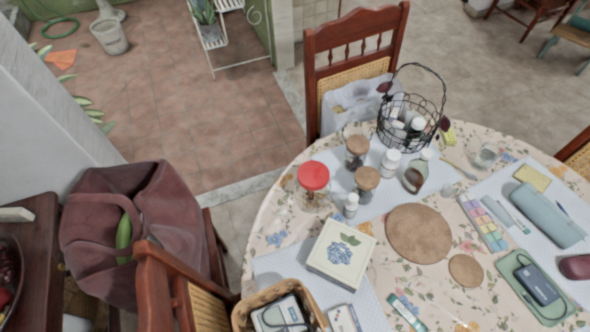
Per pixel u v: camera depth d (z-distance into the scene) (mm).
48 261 946
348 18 1022
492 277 854
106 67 2634
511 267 865
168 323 572
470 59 2580
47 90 934
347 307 790
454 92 2358
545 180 1008
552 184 1015
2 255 905
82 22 3050
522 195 925
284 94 2386
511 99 2301
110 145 1286
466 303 818
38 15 3062
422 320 797
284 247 914
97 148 1150
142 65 2638
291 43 2392
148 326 504
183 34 2889
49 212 1042
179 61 2657
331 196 1009
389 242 911
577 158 1143
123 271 762
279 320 757
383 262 884
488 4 2860
